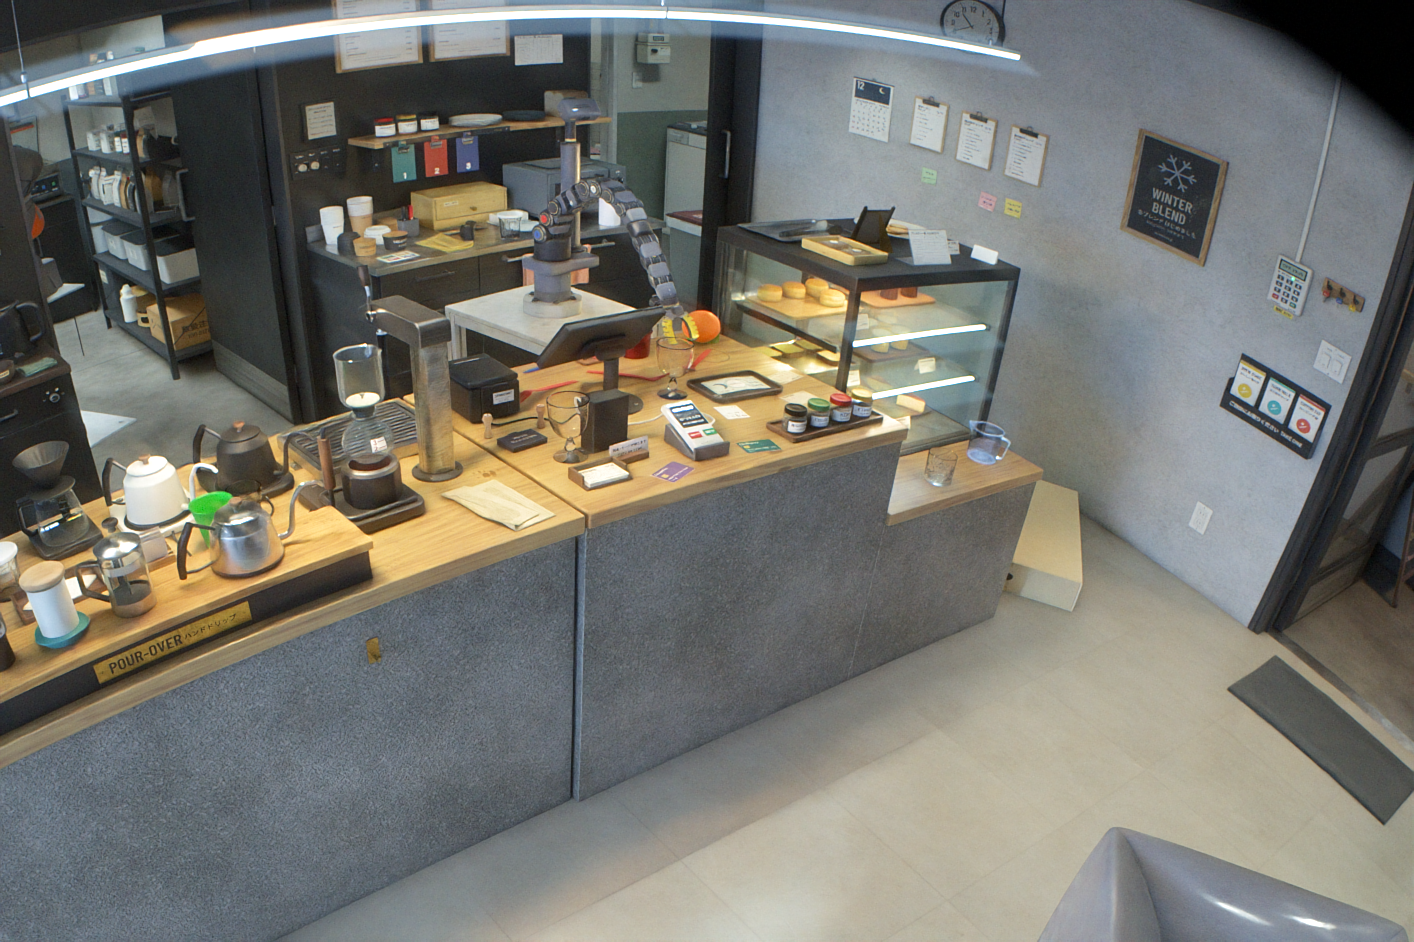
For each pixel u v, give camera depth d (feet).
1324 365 7.806
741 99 11.679
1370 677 10.424
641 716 8.603
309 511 6.620
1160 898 5.663
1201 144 7.137
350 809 7.637
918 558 9.019
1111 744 9.495
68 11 6.689
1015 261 10.405
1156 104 7.175
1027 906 8.353
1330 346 7.596
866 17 9.109
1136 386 10.194
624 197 7.061
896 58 9.341
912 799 9.038
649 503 6.770
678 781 9.162
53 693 5.505
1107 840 5.760
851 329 7.341
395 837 8.150
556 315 8.715
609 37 14.665
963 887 8.472
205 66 9.241
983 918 8.288
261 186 10.104
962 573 9.617
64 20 6.765
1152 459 10.662
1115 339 10.002
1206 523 10.504
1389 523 11.700
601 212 10.703
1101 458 11.316
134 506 6.421
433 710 7.349
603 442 7.024
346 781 7.400
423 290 10.414
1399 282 6.343
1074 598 10.601
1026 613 10.692
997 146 9.319
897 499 8.407
